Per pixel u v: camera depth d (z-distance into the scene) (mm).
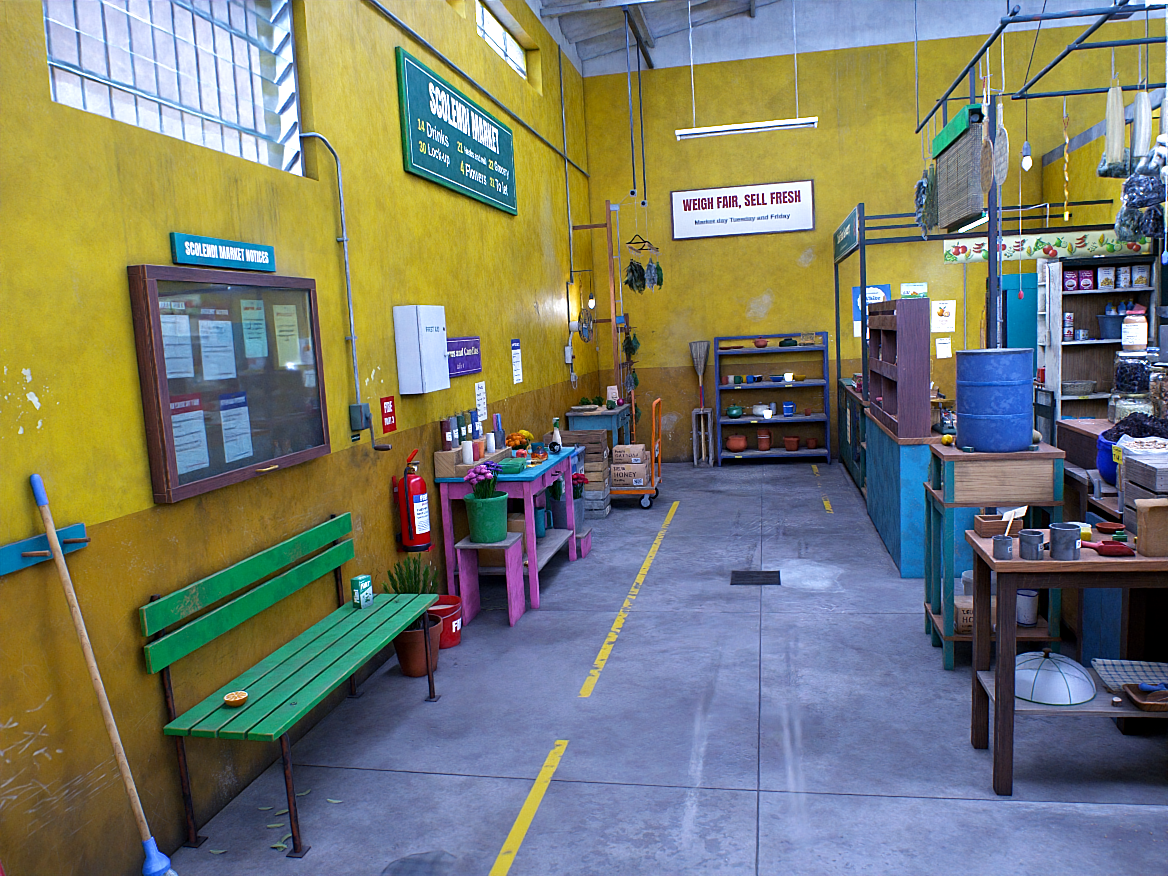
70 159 2394
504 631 4646
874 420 6141
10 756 2139
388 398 4426
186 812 2750
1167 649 3505
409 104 4719
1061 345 6479
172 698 2713
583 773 3101
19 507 2199
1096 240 6323
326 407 3664
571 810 2862
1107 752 3001
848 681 3751
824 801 2824
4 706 2129
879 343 6304
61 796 2293
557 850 2642
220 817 2921
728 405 9801
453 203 5452
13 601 2170
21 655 2187
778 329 9577
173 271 2720
